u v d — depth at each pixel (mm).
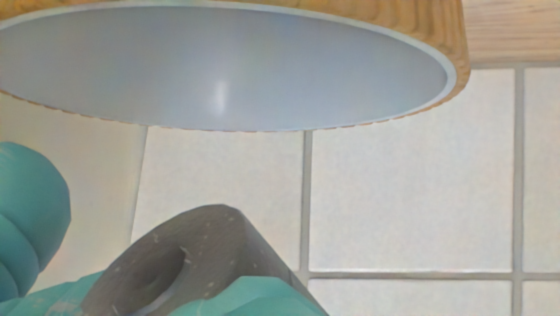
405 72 304
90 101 317
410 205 667
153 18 325
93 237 376
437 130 669
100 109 319
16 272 155
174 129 702
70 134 367
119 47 322
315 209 677
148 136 704
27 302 120
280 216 682
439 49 257
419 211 665
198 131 698
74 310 111
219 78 328
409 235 665
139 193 701
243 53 328
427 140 669
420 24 247
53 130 363
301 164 683
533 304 646
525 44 636
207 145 696
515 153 660
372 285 665
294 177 683
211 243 105
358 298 666
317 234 675
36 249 158
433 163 667
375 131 676
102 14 319
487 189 659
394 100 308
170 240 110
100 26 319
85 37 316
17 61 299
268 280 100
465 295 654
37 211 157
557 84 658
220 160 693
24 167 158
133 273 108
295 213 680
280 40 327
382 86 311
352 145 678
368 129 677
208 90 328
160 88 326
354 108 317
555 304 644
